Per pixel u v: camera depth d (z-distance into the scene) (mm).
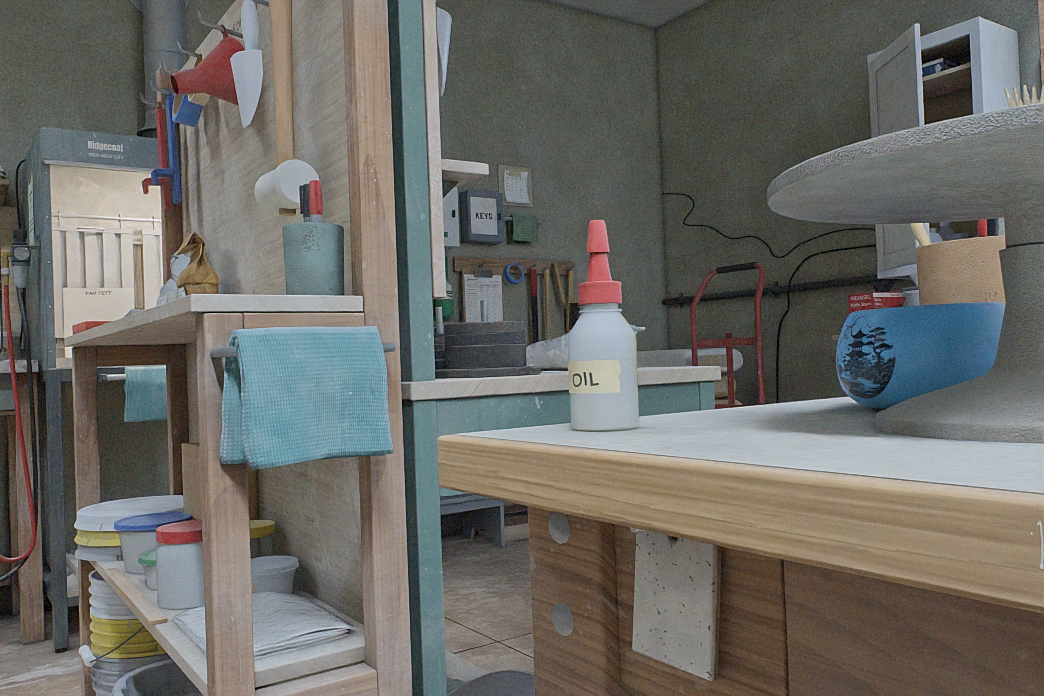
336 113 1101
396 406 978
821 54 4014
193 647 999
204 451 868
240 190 1449
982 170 356
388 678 960
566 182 4517
